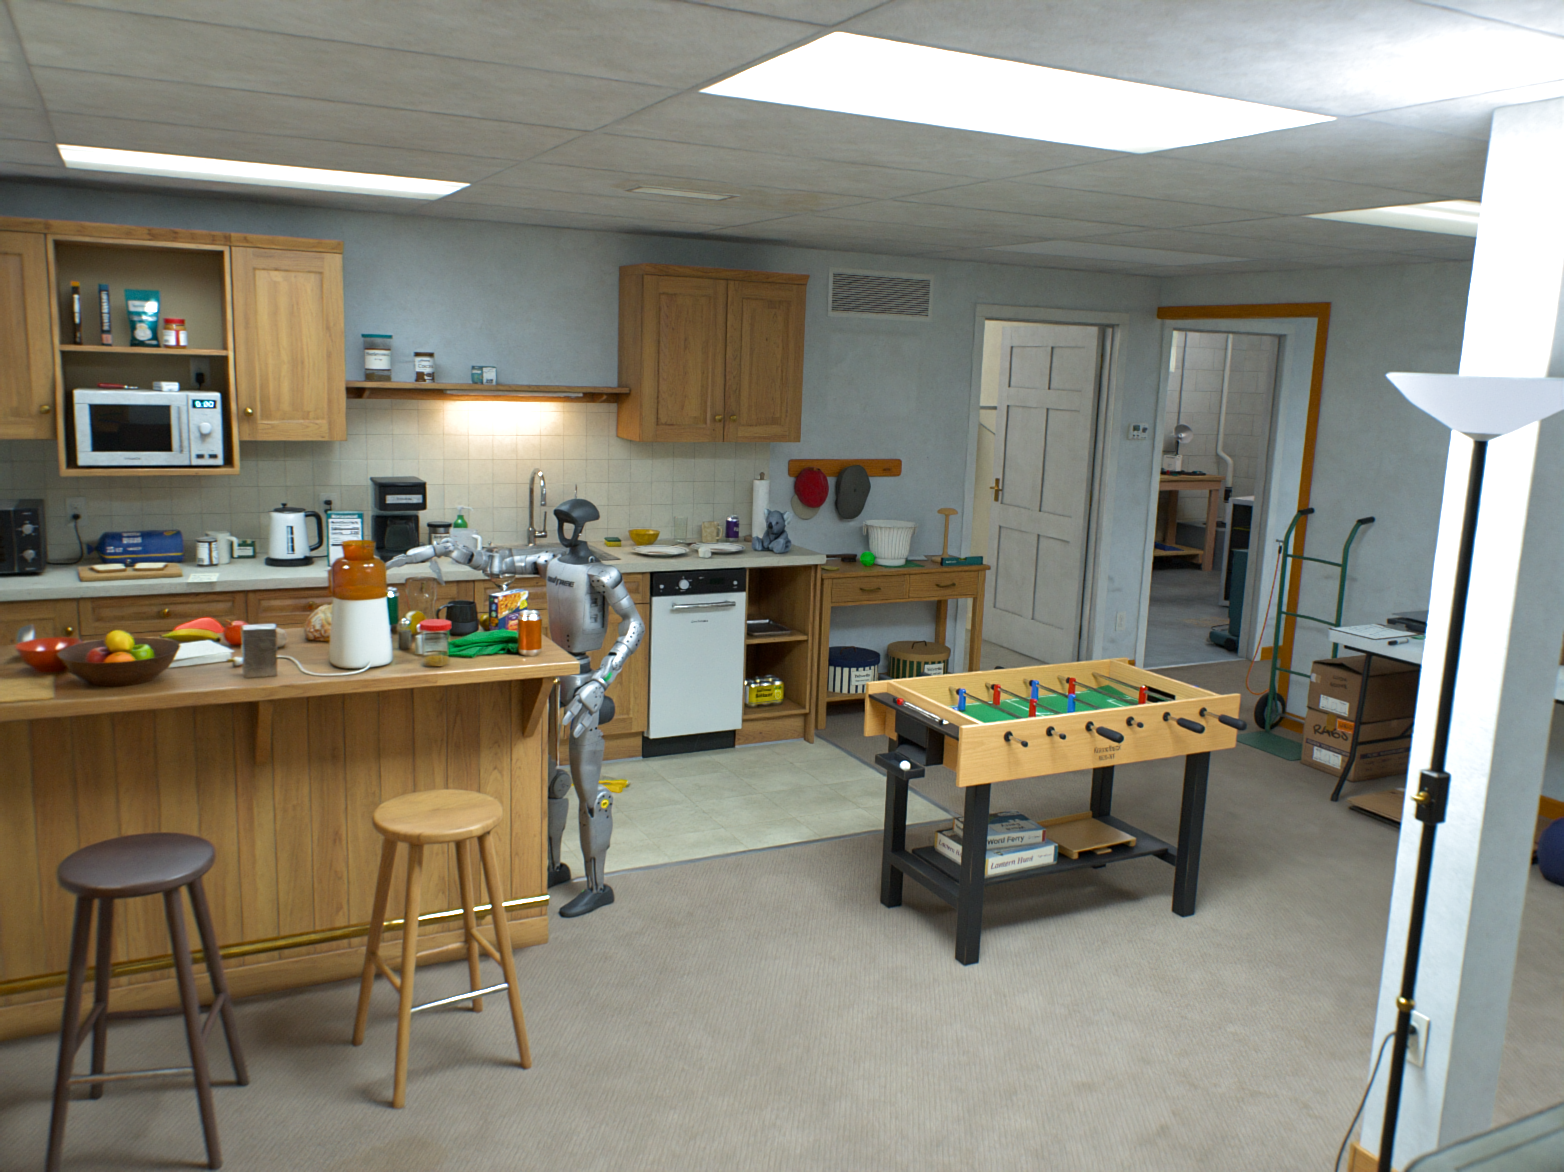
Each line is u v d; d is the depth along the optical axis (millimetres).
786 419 5909
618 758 5611
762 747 5898
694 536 6147
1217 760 5962
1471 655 2567
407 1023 3007
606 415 5840
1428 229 4479
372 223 5248
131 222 4856
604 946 3867
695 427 5703
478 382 5443
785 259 6121
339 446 5332
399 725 3559
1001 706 4268
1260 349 12038
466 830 3012
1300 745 6227
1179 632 8870
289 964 3523
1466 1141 2011
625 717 5521
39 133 3479
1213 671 7746
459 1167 2801
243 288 4772
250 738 3383
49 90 2854
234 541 4963
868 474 6521
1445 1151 1970
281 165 3924
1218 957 3947
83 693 3017
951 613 6937
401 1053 3003
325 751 3478
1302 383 7849
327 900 3552
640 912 4111
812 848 4703
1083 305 6980
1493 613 2521
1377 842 4981
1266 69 2233
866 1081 3195
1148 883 4498
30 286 4463
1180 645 8448
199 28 2228
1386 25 1928
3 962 3206
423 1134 2913
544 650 3622
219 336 5055
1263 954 3979
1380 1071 2807
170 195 4880
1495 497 2506
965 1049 3361
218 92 2803
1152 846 4267
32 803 3173
